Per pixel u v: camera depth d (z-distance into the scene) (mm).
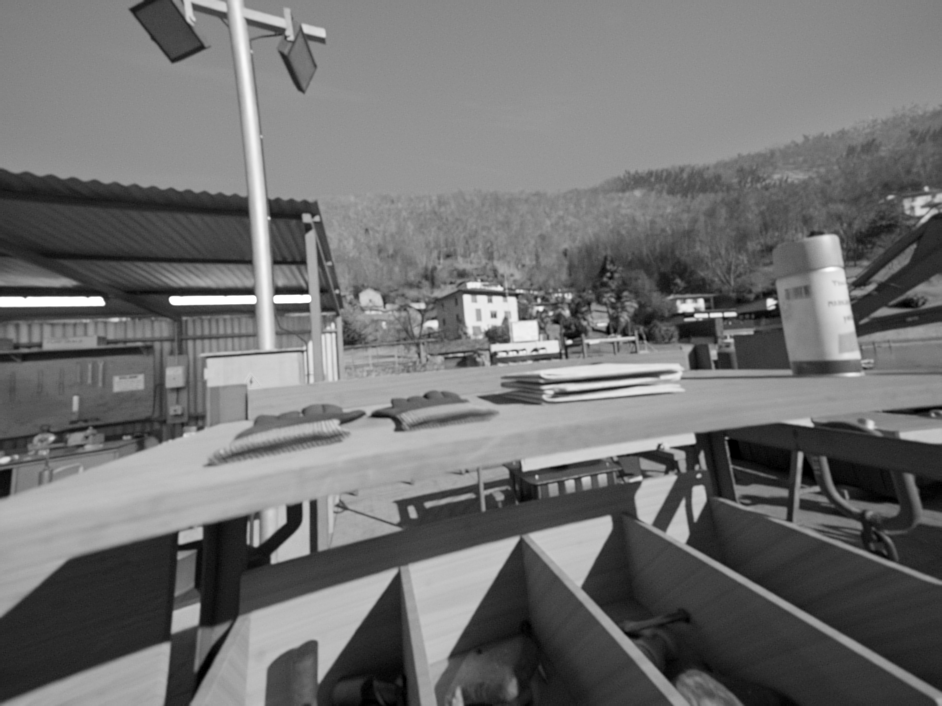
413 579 620
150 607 526
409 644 481
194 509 219
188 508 218
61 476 3632
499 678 510
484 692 512
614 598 722
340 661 581
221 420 578
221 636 557
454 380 675
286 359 1923
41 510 218
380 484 248
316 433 295
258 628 555
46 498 244
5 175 2106
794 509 2851
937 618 542
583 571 709
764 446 3904
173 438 4457
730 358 5149
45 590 503
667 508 778
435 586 629
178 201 2363
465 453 267
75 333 4329
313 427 337
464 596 641
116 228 2634
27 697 495
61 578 507
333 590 585
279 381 1904
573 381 496
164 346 4518
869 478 3232
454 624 632
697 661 567
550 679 572
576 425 296
